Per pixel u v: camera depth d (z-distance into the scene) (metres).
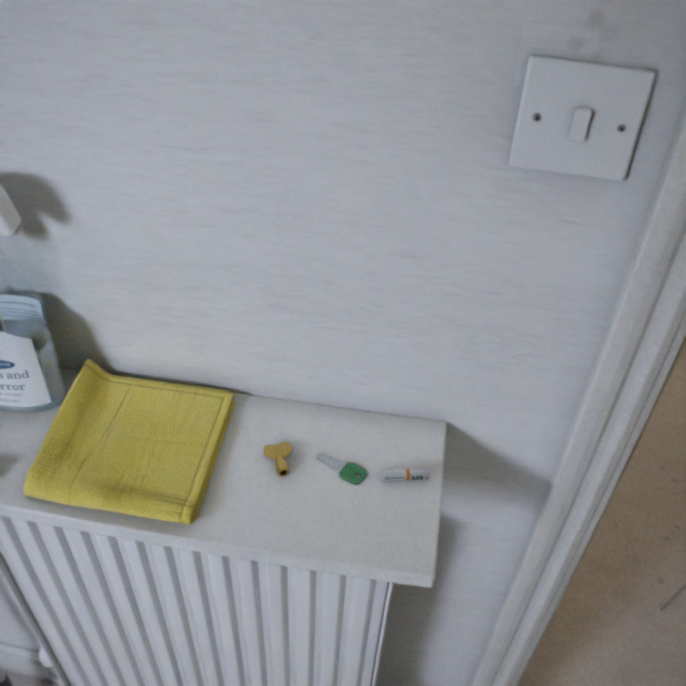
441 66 0.524
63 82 0.575
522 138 0.543
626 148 0.535
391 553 0.652
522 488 0.818
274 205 0.624
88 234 0.673
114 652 1.087
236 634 0.972
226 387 0.781
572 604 1.560
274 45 0.532
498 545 0.896
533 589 0.922
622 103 0.513
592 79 0.506
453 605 1.005
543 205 0.585
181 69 0.554
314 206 0.619
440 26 0.505
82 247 0.684
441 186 0.588
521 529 0.869
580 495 0.793
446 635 1.064
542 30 0.496
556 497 0.791
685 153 0.518
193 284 0.694
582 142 0.538
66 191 0.645
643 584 1.597
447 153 0.569
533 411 0.737
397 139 0.567
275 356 0.740
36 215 0.667
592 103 0.517
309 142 0.580
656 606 1.559
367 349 0.715
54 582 0.949
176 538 0.656
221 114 0.575
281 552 0.649
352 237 0.633
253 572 0.851
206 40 0.536
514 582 0.917
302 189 0.609
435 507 0.688
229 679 1.067
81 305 0.734
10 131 0.611
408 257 0.638
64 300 0.733
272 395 0.778
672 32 0.482
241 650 1.010
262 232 0.644
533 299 0.647
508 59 0.513
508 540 0.887
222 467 0.712
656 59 0.496
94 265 0.697
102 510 0.671
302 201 0.617
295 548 0.652
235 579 0.880
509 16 0.493
